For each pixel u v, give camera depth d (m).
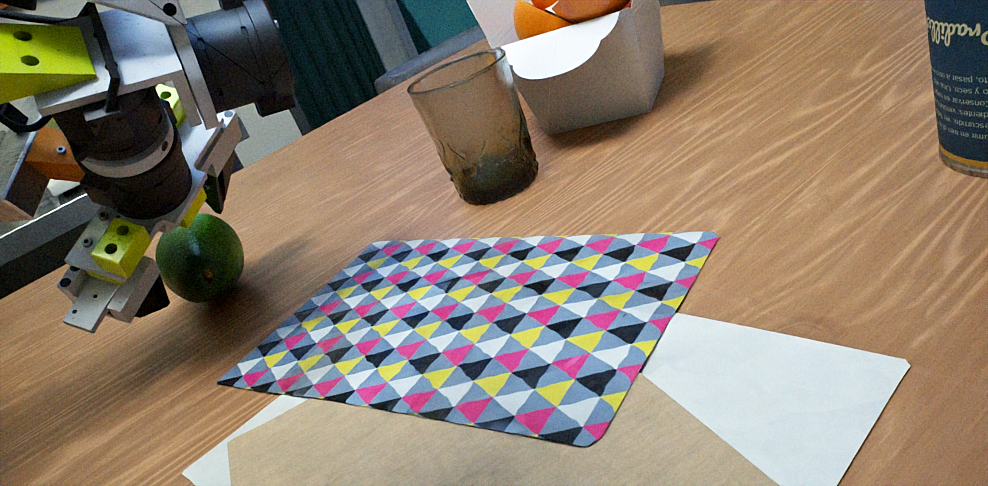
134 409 0.489
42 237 1.159
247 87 0.434
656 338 0.347
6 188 0.452
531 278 0.440
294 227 0.695
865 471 0.249
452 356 0.397
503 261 0.475
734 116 0.544
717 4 0.828
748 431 0.281
